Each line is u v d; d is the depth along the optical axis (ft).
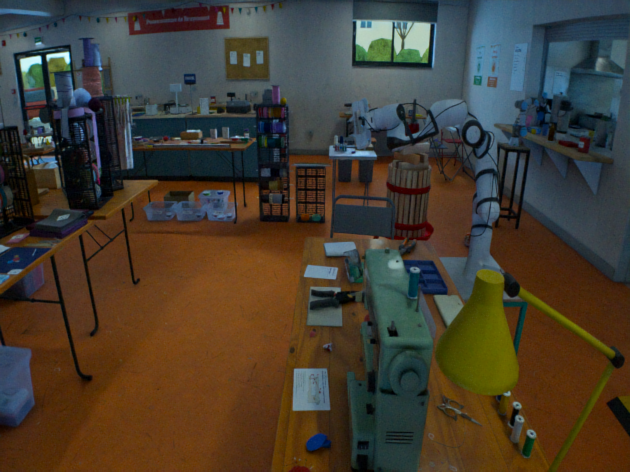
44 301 6.774
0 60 26.056
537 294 10.263
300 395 3.346
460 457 2.775
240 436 6.274
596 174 11.501
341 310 4.522
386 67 25.096
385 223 7.887
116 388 7.142
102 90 8.815
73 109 7.096
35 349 8.031
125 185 9.495
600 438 5.958
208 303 9.874
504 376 1.733
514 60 17.551
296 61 25.319
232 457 5.918
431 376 3.553
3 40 25.457
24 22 25.128
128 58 25.776
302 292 4.897
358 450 2.623
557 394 6.953
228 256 12.366
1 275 5.147
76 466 5.588
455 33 24.114
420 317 2.533
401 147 6.133
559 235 13.928
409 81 25.281
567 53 17.870
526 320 9.174
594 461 5.580
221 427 6.429
